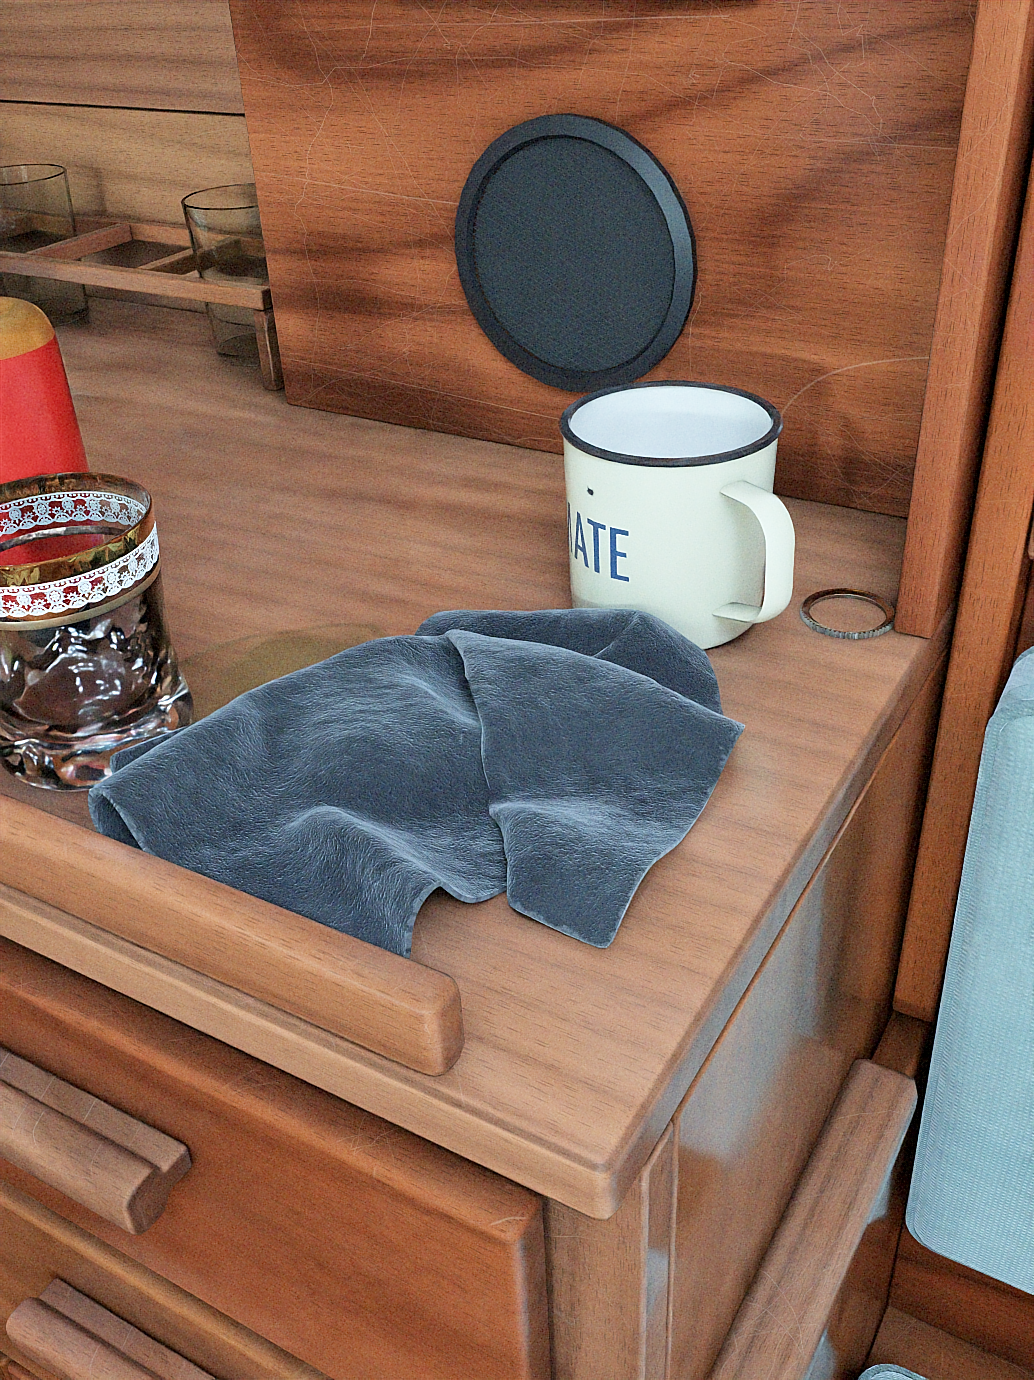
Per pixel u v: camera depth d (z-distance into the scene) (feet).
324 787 1.443
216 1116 1.400
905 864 2.042
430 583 1.947
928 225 1.821
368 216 2.292
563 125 2.001
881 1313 2.784
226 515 2.184
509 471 2.288
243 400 2.653
